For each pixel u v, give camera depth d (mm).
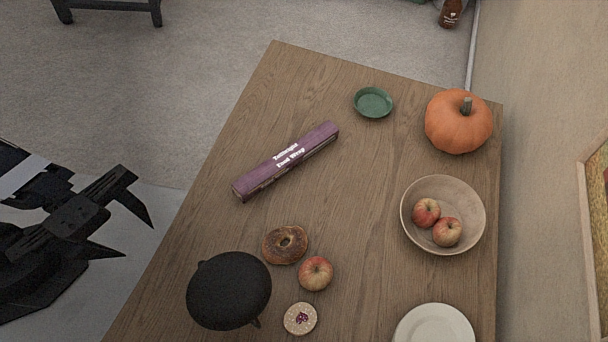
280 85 1255
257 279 761
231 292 726
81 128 1526
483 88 2185
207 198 960
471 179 1334
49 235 523
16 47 1612
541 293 986
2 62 1557
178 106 1761
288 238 983
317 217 1056
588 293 765
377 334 934
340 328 909
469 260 1156
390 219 1140
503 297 1183
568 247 940
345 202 1115
